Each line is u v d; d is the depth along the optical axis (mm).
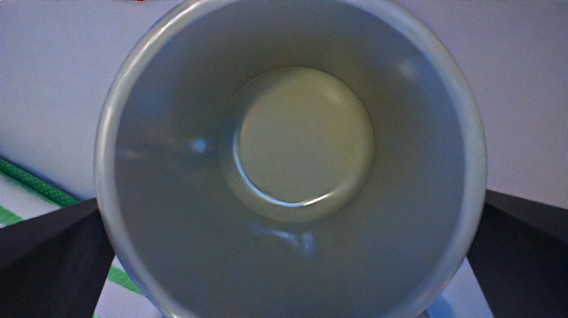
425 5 160
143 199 95
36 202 155
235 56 115
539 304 66
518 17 159
